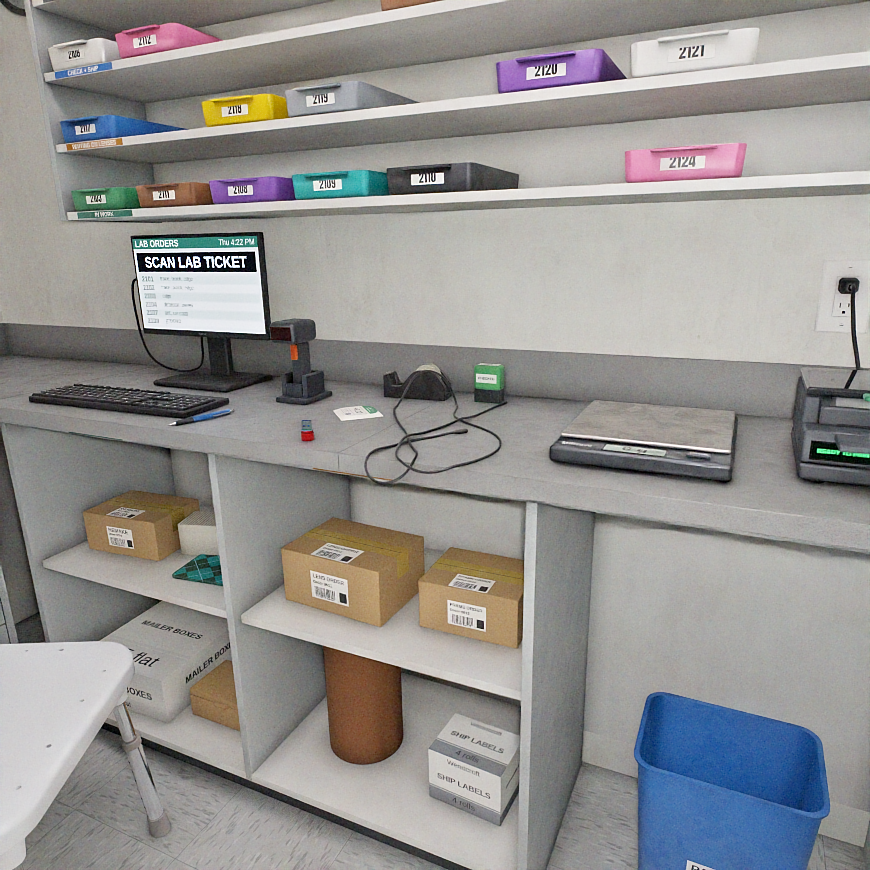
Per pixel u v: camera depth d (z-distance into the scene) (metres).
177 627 1.781
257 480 1.350
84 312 1.942
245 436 1.158
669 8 1.029
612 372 1.326
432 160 1.368
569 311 1.340
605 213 1.263
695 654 1.406
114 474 1.758
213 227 1.663
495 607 1.211
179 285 1.562
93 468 1.699
